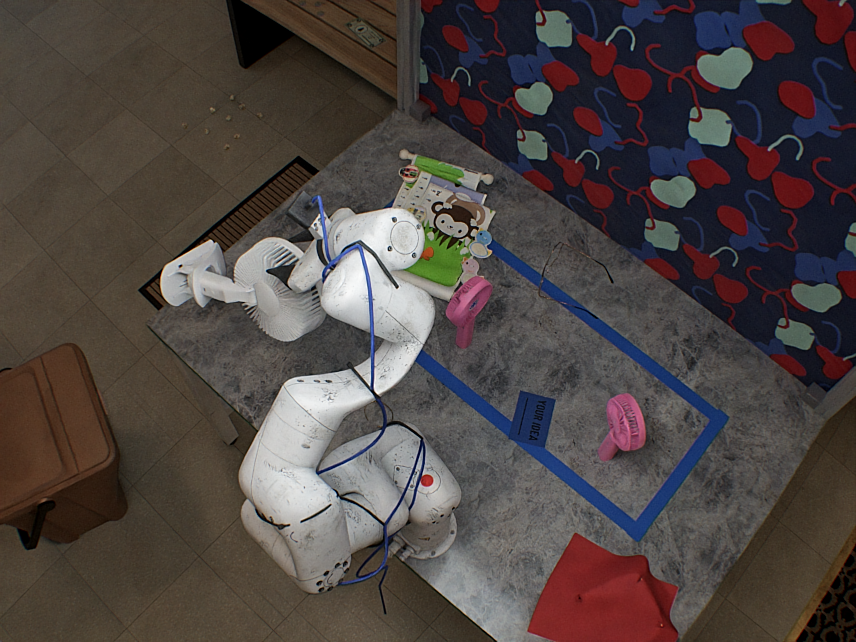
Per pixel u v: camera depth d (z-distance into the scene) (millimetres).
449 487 1297
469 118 1925
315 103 3008
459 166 1957
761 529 2329
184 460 2389
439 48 1803
